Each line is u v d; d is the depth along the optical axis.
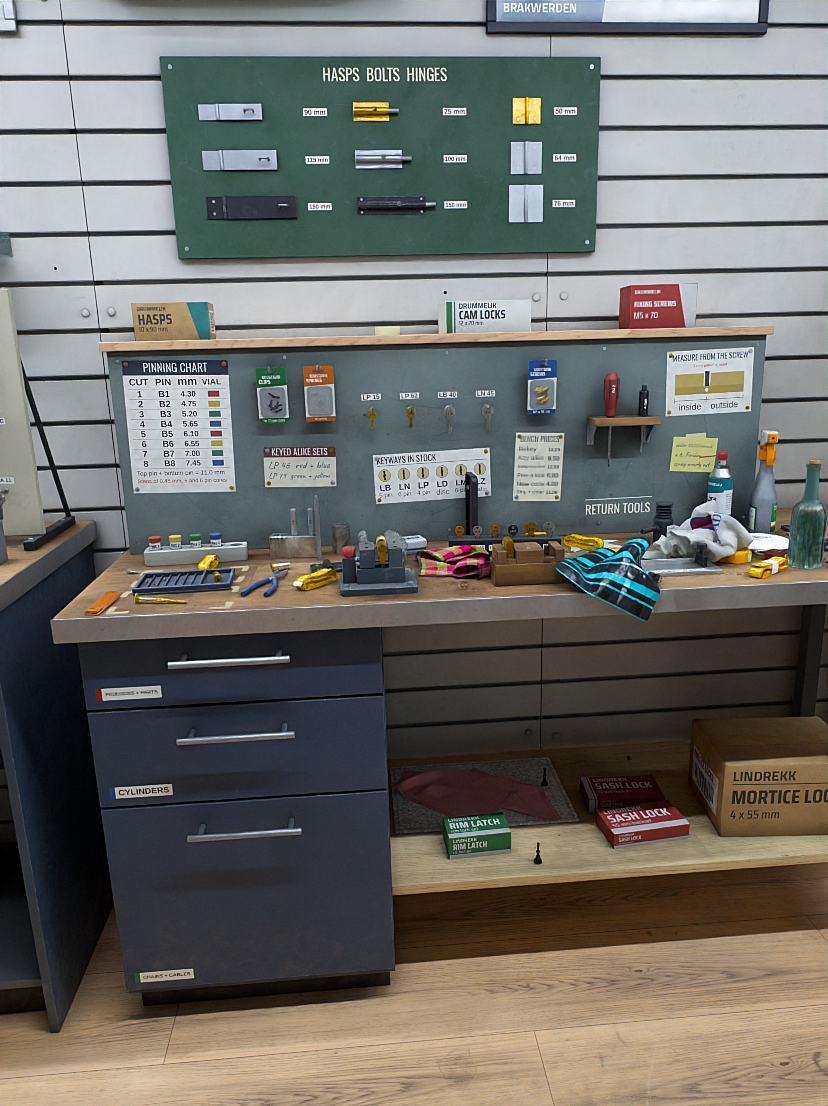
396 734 2.076
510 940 1.770
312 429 1.674
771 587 1.401
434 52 1.689
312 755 1.444
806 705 2.061
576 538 1.663
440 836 1.727
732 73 1.747
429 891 1.582
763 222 1.842
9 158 1.672
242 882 1.497
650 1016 1.563
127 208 1.714
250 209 1.713
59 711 1.633
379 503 1.724
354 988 1.649
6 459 1.596
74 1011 1.610
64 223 1.711
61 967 1.584
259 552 1.700
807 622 2.014
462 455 1.713
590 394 1.704
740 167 1.797
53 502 1.856
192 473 1.675
